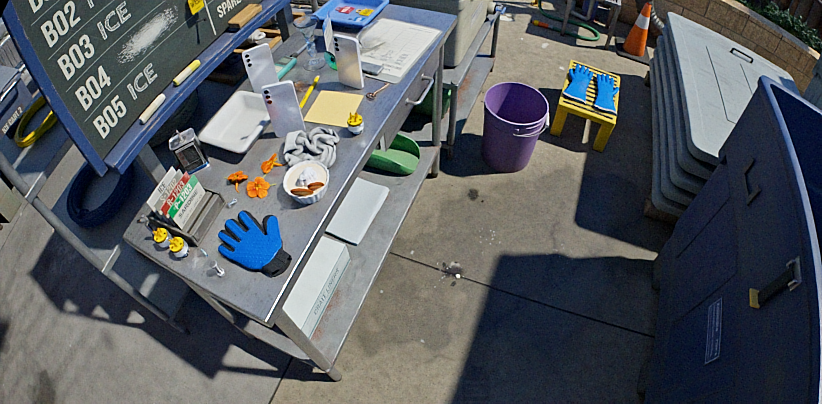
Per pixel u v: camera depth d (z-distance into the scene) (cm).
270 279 80.1
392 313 167.3
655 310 164.3
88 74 63.6
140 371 146.5
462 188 201.9
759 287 76.6
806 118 89.2
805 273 58.0
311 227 86.9
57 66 54.3
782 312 63.3
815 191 104.7
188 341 156.9
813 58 213.1
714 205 118.9
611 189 201.8
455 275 176.6
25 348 141.6
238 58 149.6
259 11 105.5
